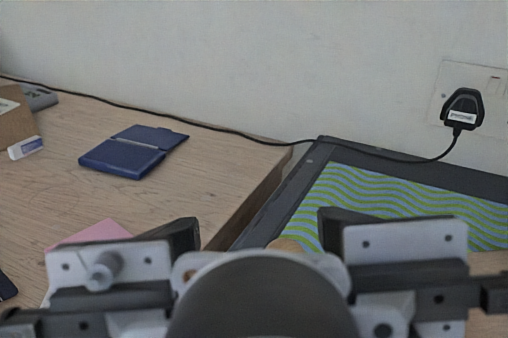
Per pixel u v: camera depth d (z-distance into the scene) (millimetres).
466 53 528
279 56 633
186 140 682
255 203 622
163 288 148
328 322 98
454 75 536
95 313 146
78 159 602
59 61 828
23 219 504
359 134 637
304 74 629
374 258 154
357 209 490
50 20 788
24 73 887
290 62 630
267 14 610
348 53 588
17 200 534
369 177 548
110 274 141
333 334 93
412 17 534
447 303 147
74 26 771
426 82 563
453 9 511
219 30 654
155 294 147
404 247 153
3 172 587
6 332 142
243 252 128
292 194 513
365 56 580
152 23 698
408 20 537
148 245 152
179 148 660
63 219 506
